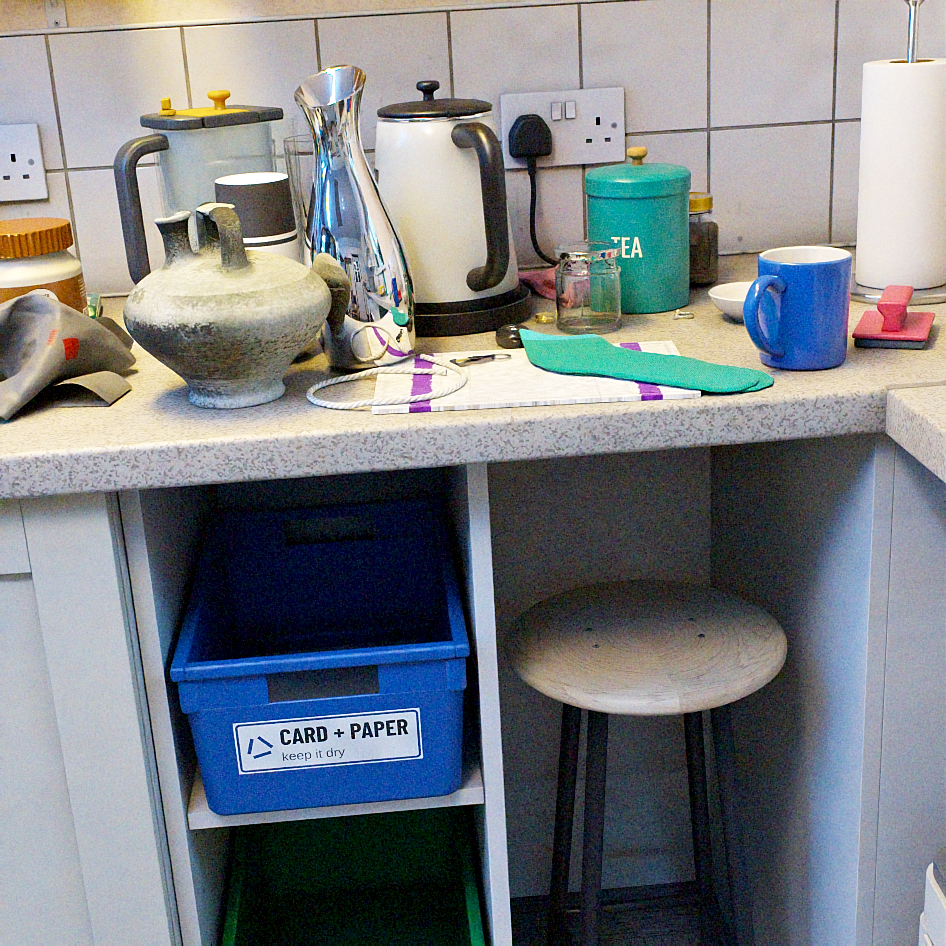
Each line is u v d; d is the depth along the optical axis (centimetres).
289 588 166.9
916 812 134.9
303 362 137.1
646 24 166.4
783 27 167.7
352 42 164.4
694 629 148.4
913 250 145.8
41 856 130.2
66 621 122.0
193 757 142.2
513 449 117.5
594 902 147.8
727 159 172.2
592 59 167.2
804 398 118.2
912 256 146.0
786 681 156.6
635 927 197.5
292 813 135.8
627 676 139.2
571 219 173.1
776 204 174.5
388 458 116.9
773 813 166.8
